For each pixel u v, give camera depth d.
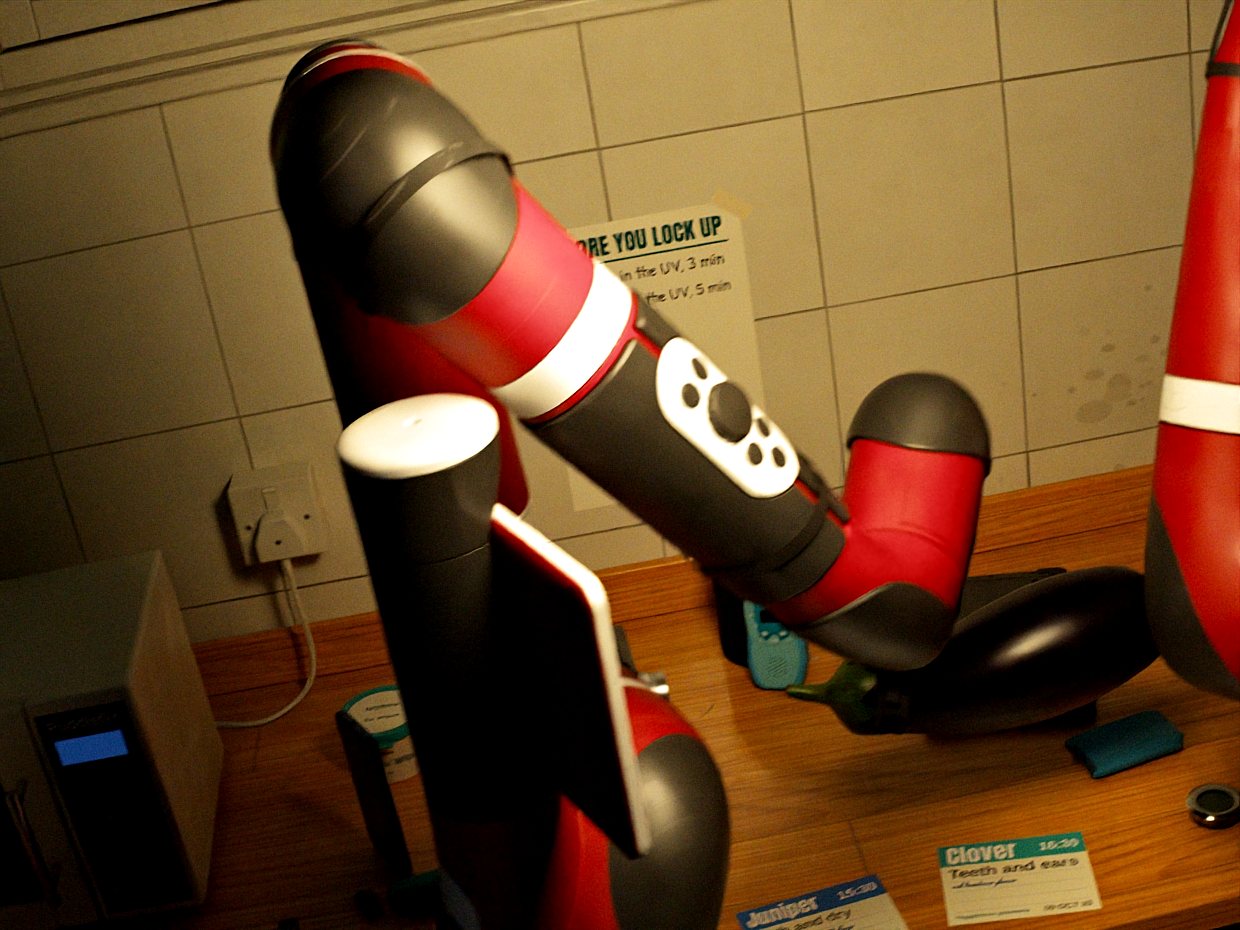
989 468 1.075
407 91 0.814
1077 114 1.629
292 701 1.735
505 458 1.054
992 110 1.620
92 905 1.429
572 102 1.580
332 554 1.752
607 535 1.773
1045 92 1.617
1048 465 1.789
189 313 1.629
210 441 1.687
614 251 1.643
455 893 0.934
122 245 1.594
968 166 1.642
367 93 0.806
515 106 1.577
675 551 1.788
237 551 1.740
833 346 1.708
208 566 1.745
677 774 0.966
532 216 0.835
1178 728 1.470
